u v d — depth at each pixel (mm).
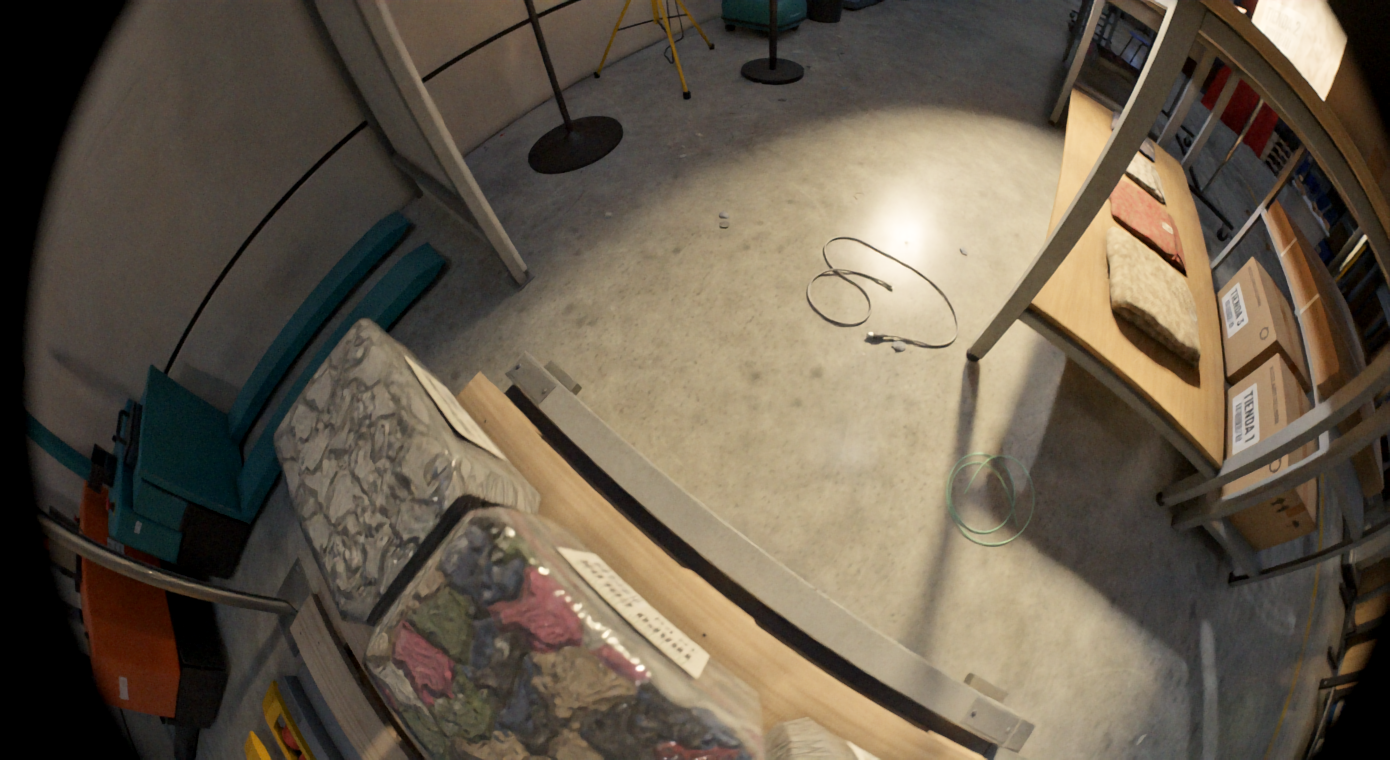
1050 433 795
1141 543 639
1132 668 502
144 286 406
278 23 463
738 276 1033
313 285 1134
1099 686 508
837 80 1532
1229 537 482
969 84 1570
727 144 1306
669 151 1306
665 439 852
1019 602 640
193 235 562
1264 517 387
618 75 1665
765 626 625
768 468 813
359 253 1120
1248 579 428
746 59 1663
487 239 902
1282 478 299
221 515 606
